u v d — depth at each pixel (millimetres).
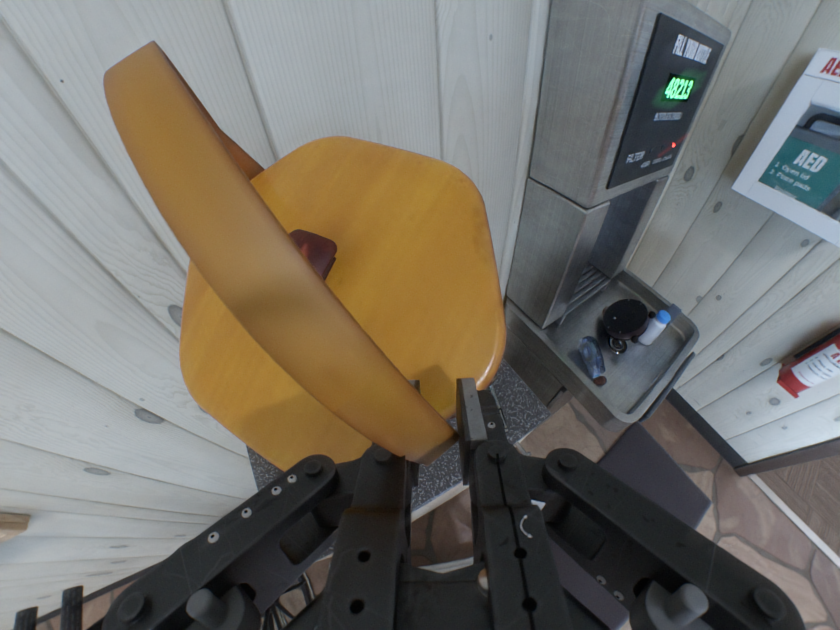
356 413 56
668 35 237
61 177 158
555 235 518
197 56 170
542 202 507
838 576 591
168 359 346
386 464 69
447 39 270
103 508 440
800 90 372
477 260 153
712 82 600
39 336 210
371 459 70
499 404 531
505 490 59
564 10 268
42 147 137
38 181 147
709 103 640
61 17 101
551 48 318
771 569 690
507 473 63
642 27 217
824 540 689
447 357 142
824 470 869
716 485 972
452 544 1005
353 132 304
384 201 165
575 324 755
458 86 324
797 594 604
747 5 424
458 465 470
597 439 1241
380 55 253
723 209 758
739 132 605
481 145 412
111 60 135
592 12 244
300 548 59
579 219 449
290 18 188
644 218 627
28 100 116
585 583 829
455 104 341
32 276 179
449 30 263
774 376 758
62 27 105
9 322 182
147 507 535
